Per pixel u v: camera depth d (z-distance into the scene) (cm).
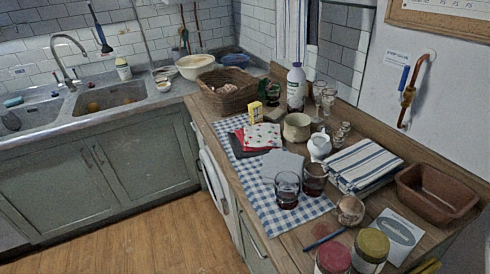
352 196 68.7
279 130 107.3
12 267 155.2
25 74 157.4
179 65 162.6
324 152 85.4
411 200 68.7
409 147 84.6
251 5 162.9
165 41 185.0
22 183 135.3
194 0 155.8
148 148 159.1
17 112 152.6
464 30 60.4
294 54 95.7
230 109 127.2
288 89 119.3
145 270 149.4
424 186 76.2
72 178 146.7
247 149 96.0
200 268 148.3
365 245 53.3
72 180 147.4
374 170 76.6
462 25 60.4
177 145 167.6
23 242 152.5
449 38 65.2
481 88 61.9
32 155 129.8
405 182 75.2
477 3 56.1
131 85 175.0
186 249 159.2
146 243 164.6
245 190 82.2
